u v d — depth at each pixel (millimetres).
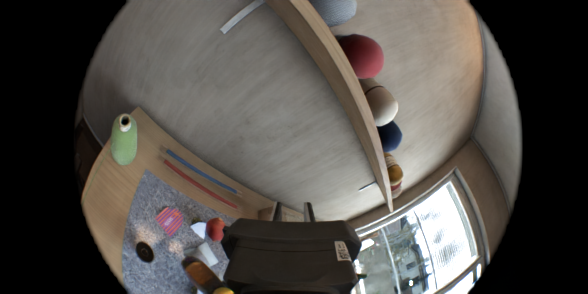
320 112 427
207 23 207
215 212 422
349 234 95
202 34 223
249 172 570
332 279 57
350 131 490
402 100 419
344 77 165
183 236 269
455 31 168
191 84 304
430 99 418
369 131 231
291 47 293
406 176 824
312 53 256
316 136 487
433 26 202
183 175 372
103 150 112
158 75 249
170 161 349
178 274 170
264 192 682
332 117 444
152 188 255
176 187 338
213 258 299
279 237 94
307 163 573
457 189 717
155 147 316
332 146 527
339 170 633
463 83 343
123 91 211
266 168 564
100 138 241
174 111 342
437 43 246
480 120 499
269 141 477
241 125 422
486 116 393
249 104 381
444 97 410
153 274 102
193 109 355
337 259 74
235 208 502
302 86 367
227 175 569
